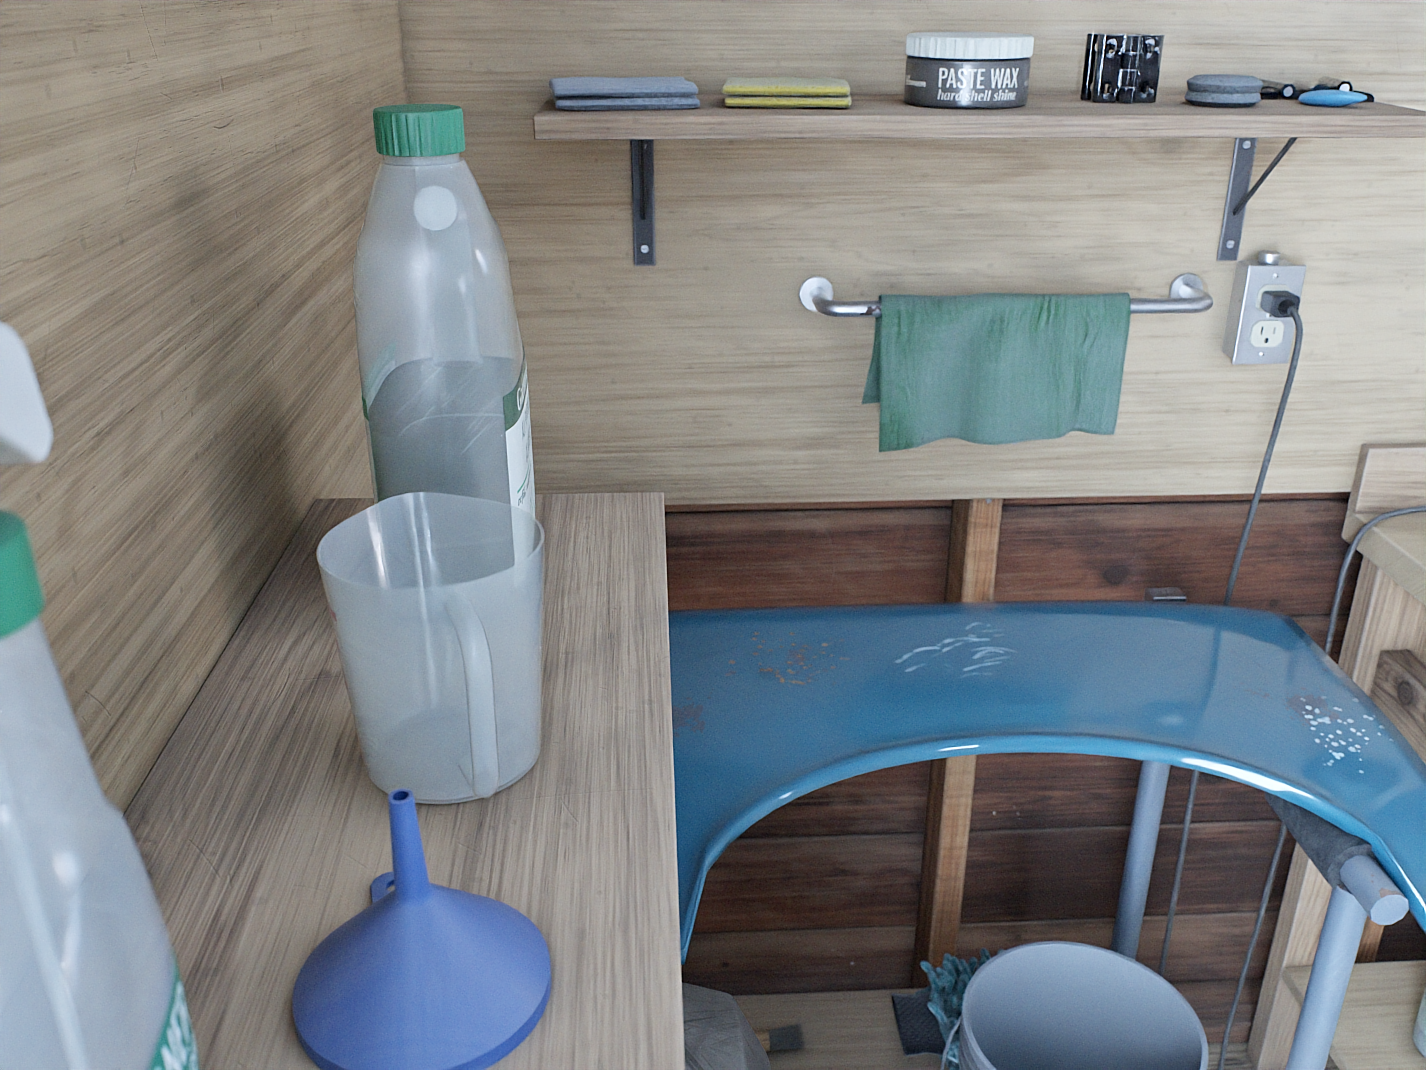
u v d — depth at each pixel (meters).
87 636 0.518
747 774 1.098
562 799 0.558
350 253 0.986
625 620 0.711
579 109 1.102
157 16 0.604
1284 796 1.091
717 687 1.212
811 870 1.784
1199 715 1.175
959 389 1.314
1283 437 1.437
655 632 0.698
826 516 1.557
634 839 0.533
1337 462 1.454
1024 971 1.383
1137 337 1.378
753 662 1.255
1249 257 1.348
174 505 0.615
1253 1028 1.804
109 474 0.542
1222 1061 1.728
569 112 1.092
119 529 0.551
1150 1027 1.351
